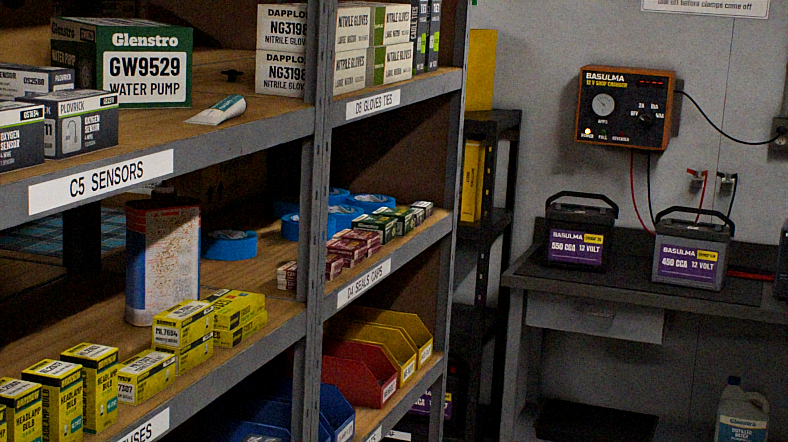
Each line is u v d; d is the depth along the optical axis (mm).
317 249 1998
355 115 2104
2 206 1165
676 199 4353
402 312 2908
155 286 1840
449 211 2841
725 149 4265
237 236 2355
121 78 1733
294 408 2070
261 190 2930
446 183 2869
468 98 4350
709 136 4275
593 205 4453
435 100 2846
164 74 1769
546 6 4370
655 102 4144
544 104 4440
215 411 2265
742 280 4120
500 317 4549
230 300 1835
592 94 4207
